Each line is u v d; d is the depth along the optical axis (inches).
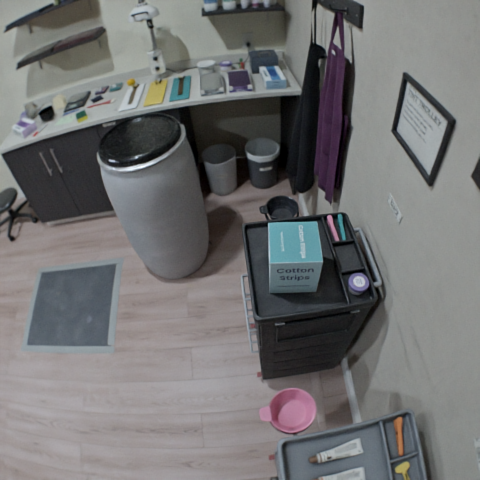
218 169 91.46
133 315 76.69
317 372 65.84
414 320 34.34
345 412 59.64
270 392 63.90
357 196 49.80
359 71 39.41
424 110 26.47
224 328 73.81
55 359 68.94
